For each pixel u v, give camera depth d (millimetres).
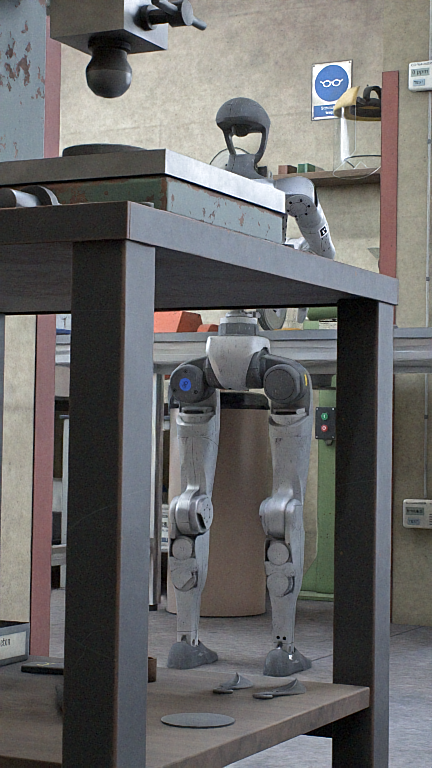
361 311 1679
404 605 4396
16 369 2271
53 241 1206
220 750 1334
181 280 1521
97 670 1176
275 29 5547
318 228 3520
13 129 1604
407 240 4436
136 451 1195
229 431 4492
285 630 3432
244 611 4495
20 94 1616
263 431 4573
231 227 1481
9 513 2255
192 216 1409
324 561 5084
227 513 4483
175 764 1260
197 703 1535
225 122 3498
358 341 1680
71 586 1190
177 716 1451
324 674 3430
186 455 3556
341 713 1583
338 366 1689
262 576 4565
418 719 2898
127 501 1183
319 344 3656
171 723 1415
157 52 5769
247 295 1669
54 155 2360
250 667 3515
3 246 1269
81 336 1195
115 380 1179
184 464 3564
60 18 1522
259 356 3466
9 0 1598
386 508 1692
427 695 3172
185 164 1396
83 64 5917
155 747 1315
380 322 1676
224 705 1526
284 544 3429
